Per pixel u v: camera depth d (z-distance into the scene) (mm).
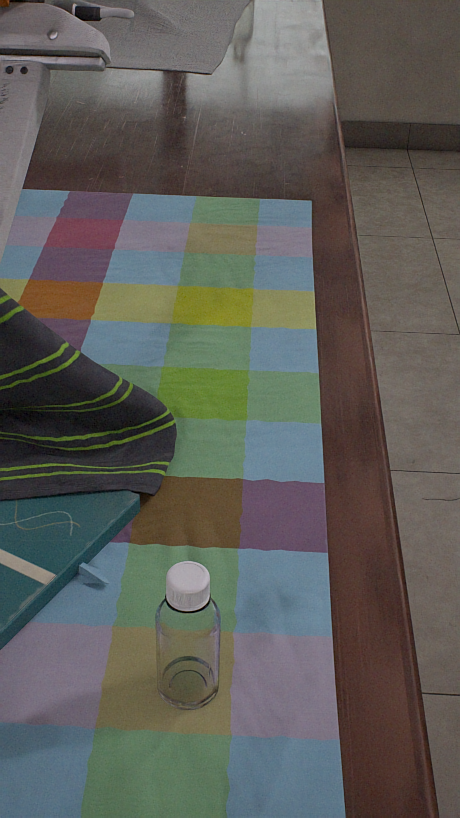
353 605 593
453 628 1765
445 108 3670
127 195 1095
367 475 696
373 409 763
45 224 1028
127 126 1283
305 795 486
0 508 635
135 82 1439
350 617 585
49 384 646
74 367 643
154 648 561
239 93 1406
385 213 3261
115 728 516
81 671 547
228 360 816
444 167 3612
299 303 898
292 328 861
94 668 549
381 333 2617
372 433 737
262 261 967
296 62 1541
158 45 1602
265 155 1207
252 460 706
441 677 1673
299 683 542
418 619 1781
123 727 517
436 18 3490
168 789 487
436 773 1520
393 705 533
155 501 667
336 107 1370
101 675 545
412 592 1836
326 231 1029
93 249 982
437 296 2793
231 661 554
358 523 654
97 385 658
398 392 2387
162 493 674
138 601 591
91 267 949
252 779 493
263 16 1778
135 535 639
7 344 618
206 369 804
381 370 2466
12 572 588
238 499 670
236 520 653
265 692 537
